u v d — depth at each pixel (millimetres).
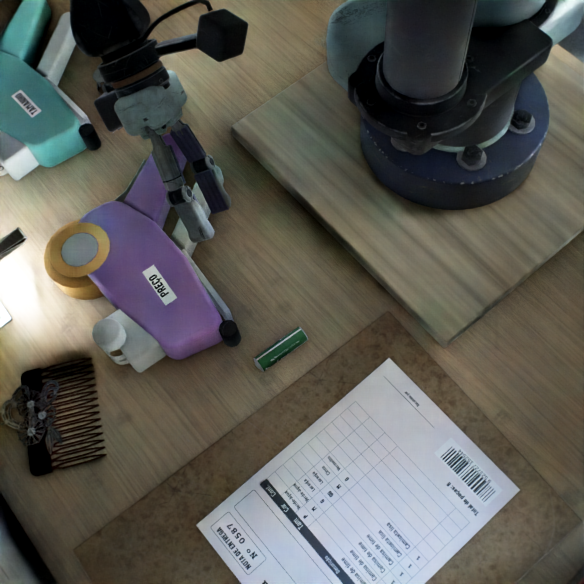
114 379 626
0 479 595
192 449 595
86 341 643
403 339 619
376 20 515
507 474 566
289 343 614
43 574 595
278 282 655
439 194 633
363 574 541
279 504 567
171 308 609
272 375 618
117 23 470
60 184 718
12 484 593
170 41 472
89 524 575
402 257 637
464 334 622
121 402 617
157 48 477
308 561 547
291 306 644
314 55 766
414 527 553
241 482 577
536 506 554
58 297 664
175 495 576
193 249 659
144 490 584
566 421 584
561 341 613
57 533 573
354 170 680
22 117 709
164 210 670
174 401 614
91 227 649
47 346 644
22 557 579
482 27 495
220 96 751
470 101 467
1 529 581
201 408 610
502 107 588
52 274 638
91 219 653
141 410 612
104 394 621
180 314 606
